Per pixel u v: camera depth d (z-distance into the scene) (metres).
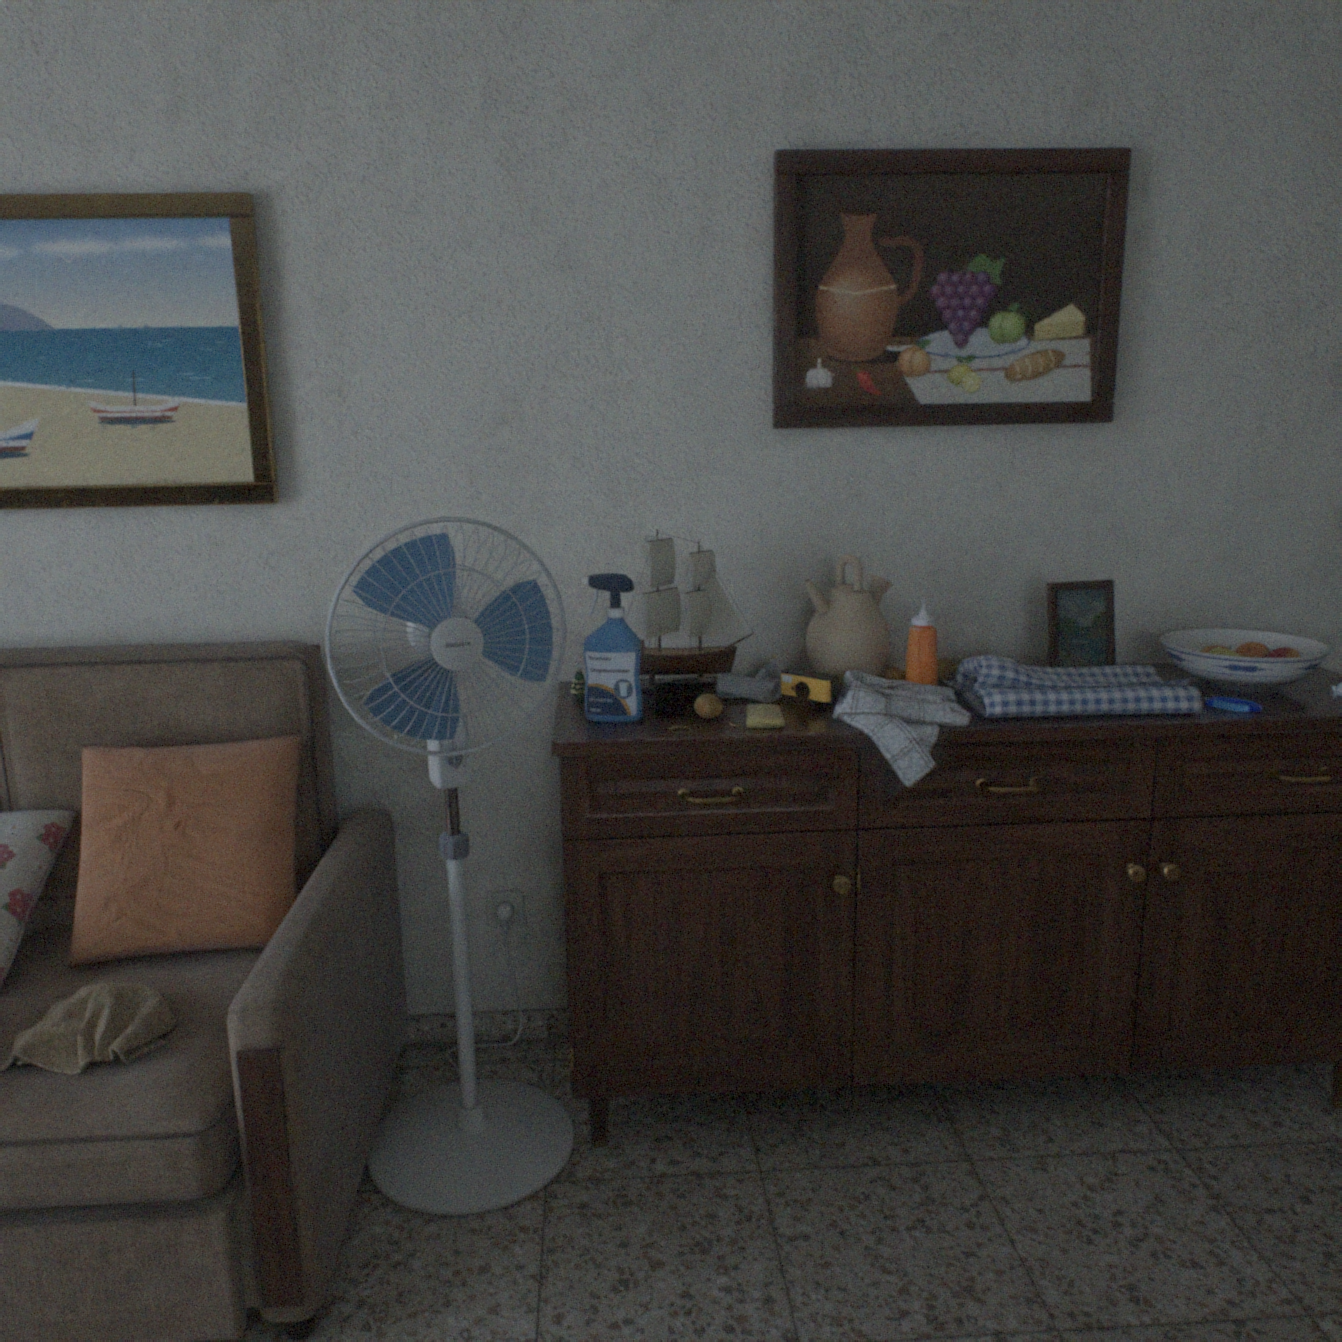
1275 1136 2.125
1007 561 2.346
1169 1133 2.140
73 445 2.179
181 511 2.231
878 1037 2.050
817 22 2.105
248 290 2.124
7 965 1.876
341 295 2.161
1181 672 2.304
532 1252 1.861
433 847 2.410
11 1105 1.572
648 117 2.124
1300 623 2.411
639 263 2.179
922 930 2.011
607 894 1.969
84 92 2.062
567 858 1.943
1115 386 2.281
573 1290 1.778
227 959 1.986
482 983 2.484
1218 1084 2.294
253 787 2.034
